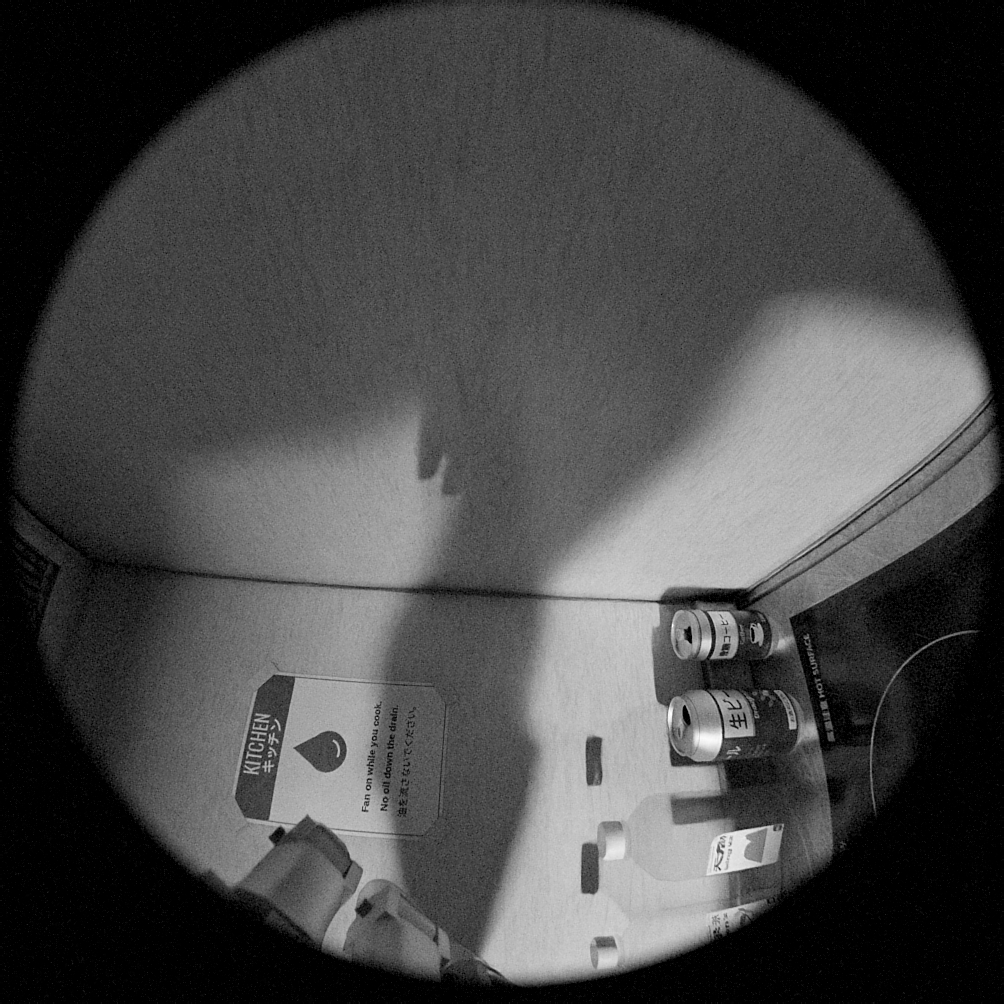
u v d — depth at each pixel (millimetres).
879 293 179
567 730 441
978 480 234
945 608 250
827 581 376
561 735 438
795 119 124
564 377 233
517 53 117
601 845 338
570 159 145
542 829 389
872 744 293
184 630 457
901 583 292
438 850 372
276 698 430
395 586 508
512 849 377
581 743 435
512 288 190
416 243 173
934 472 270
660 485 318
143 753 381
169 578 487
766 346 210
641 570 454
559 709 452
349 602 496
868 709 305
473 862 369
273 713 422
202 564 473
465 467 304
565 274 183
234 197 153
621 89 125
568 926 342
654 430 267
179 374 232
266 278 184
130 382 236
